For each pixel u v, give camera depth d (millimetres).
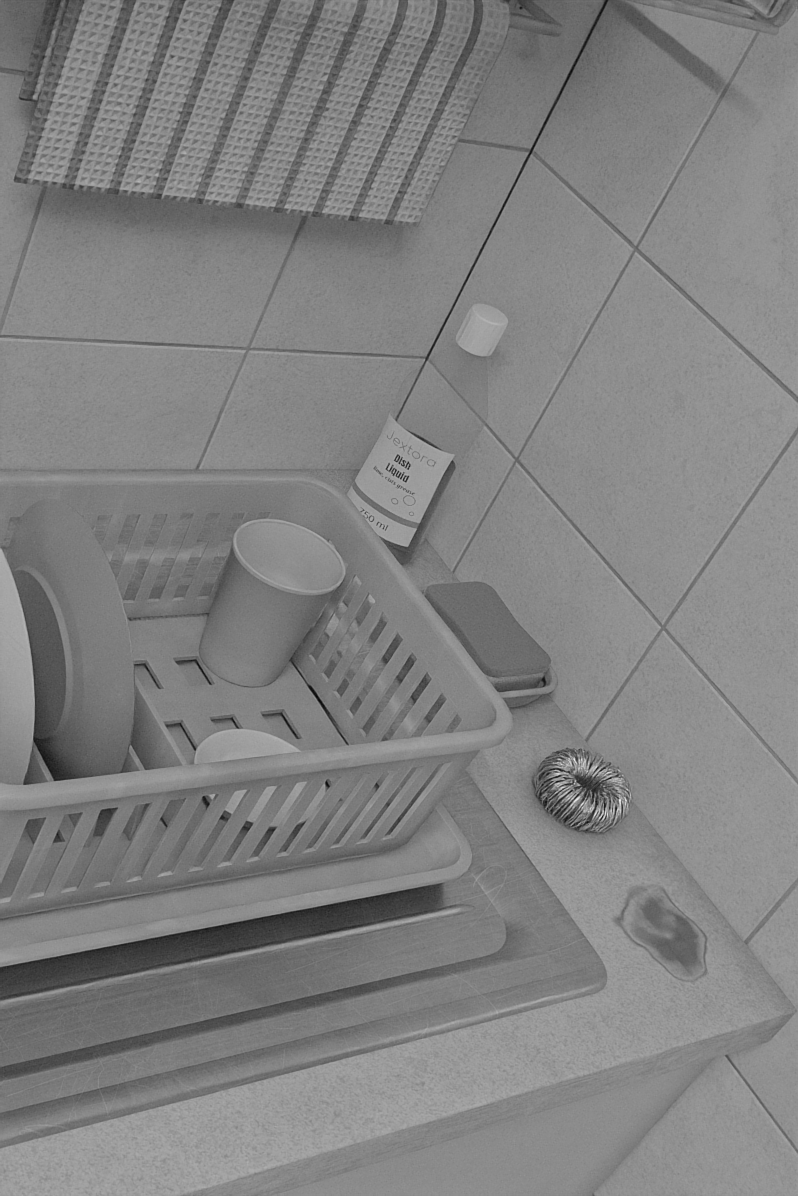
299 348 1294
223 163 1054
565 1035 1004
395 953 1009
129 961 927
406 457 1275
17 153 1052
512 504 1300
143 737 1007
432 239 1278
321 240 1225
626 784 1170
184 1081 869
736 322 1113
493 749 1196
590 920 1093
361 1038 937
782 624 1096
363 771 953
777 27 977
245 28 991
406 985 983
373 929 1015
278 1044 913
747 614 1119
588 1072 988
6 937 901
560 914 1080
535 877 1099
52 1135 820
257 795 918
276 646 1094
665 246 1159
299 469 1393
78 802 826
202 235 1169
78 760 917
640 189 1175
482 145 1236
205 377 1269
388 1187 1026
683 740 1171
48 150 986
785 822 1103
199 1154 843
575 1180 1214
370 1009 958
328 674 1173
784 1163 1120
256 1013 928
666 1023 1045
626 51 1178
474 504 1336
